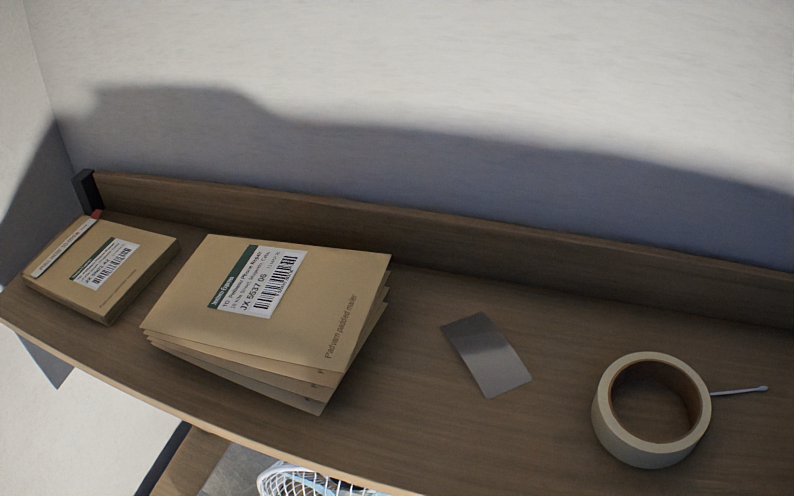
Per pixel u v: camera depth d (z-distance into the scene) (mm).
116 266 511
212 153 546
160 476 938
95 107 562
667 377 374
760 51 301
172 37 463
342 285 411
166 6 440
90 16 473
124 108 547
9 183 545
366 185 507
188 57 473
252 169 542
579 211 448
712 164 374
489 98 410
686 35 320
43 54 533
